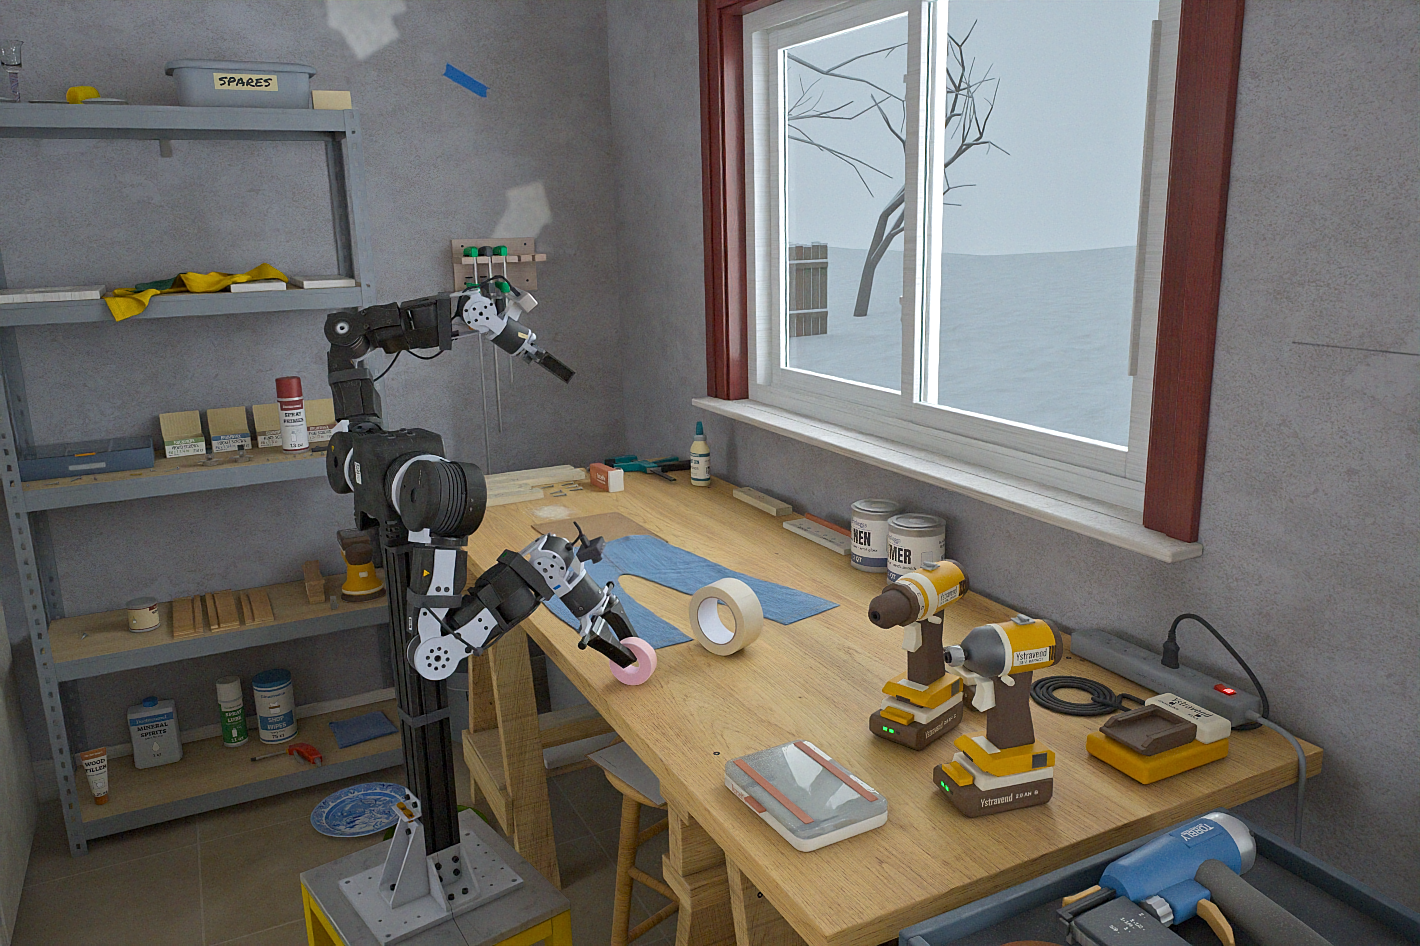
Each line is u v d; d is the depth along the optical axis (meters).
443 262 3.163
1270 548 1.441
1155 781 1.300
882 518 2.049
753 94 2.625
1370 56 1.244
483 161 3.158
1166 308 1.530
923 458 2.108
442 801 1.714
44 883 2.585
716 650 1.706
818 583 2.024
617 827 2.766
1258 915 0.960
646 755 1.430
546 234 3.287
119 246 2.780
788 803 1.212
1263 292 1.403
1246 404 1.447
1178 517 1.548
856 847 1.179
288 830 2.787
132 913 2.464
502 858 1.835
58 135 2.656
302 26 2.871
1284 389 1.394
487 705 2.760
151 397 2.883
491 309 1.782
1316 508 1.375
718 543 2.287
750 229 2.720
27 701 2.893
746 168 2.699
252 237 2.918
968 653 1.212
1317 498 1.372
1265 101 1.367
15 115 2.333
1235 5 1.368
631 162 3.209
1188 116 1.459
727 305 2.768
